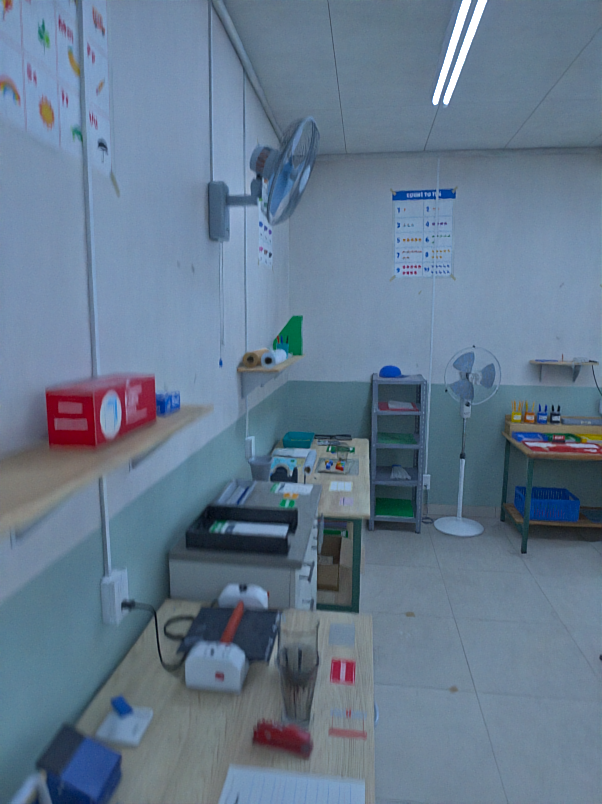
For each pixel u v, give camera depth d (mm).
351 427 4427
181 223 1804
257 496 2249
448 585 3243
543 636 2703
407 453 4394
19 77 938
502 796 1771
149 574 1603
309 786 998
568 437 3924
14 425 961
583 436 3935
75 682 1186
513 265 4056
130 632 1475
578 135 3595
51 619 1089
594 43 2381
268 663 1372
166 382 1708
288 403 4471
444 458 4357
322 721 1169
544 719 2126
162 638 1476
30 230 991
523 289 4072
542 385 4160
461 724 2105
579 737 2026
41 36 996
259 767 1043
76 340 1165
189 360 1927
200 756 1069
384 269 4196
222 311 2353
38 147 1005
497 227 4031
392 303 4228
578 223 3945
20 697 988
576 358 3991
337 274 4253
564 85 2828
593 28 2256
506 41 2388
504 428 4252
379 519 4072
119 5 1304
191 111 1868
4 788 941
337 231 4202
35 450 969
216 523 1931
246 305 2776
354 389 4375
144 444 1028
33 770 1029
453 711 2178
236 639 1397
